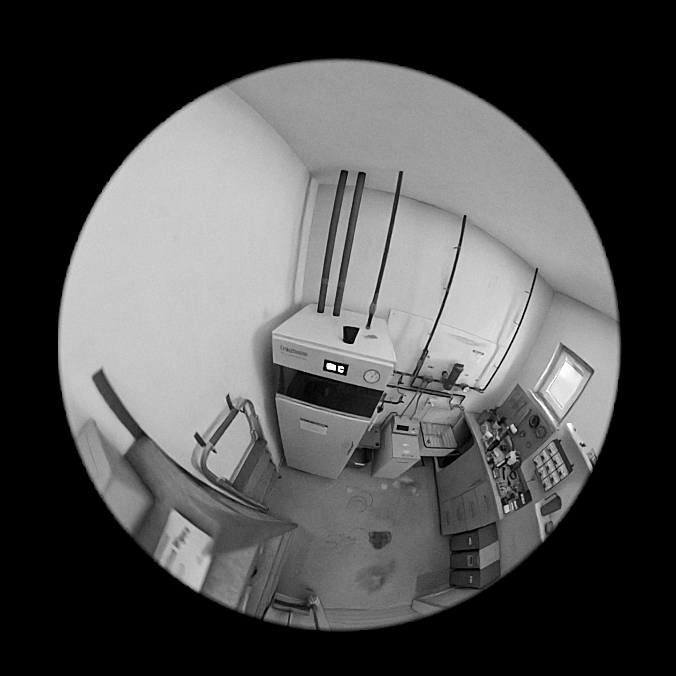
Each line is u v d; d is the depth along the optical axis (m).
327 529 0.915
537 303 0.739
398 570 0.477
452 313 1.023
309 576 0.435
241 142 0.178
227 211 0.311
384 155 0.378
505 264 0.733
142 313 0.175
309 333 0.723
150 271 0.168
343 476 1.465
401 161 0.390
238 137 0.156
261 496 0.754
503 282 0.800
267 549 0.219
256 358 0.749
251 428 0.783
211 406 0.458
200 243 0.278
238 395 0.634
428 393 1.323
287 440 1.083
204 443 0.406
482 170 0.214
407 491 1.313
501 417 1.151
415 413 1.423
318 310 0.978
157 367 0.234
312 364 0.695
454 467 1.178
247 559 0.076
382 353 0.678
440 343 1.128
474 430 1.154
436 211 0.729
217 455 0.478
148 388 0.205
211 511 0.063
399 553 0.658
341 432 0.897
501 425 1.082
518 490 0.443
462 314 1.006
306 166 0.546
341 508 1.133
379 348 0.713
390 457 1.222
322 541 0.794
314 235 0.960
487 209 0.436
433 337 1.119
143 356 0.191
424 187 0.544
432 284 0.968
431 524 0.898
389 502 1.205
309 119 0.194
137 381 0.173
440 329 1.080
